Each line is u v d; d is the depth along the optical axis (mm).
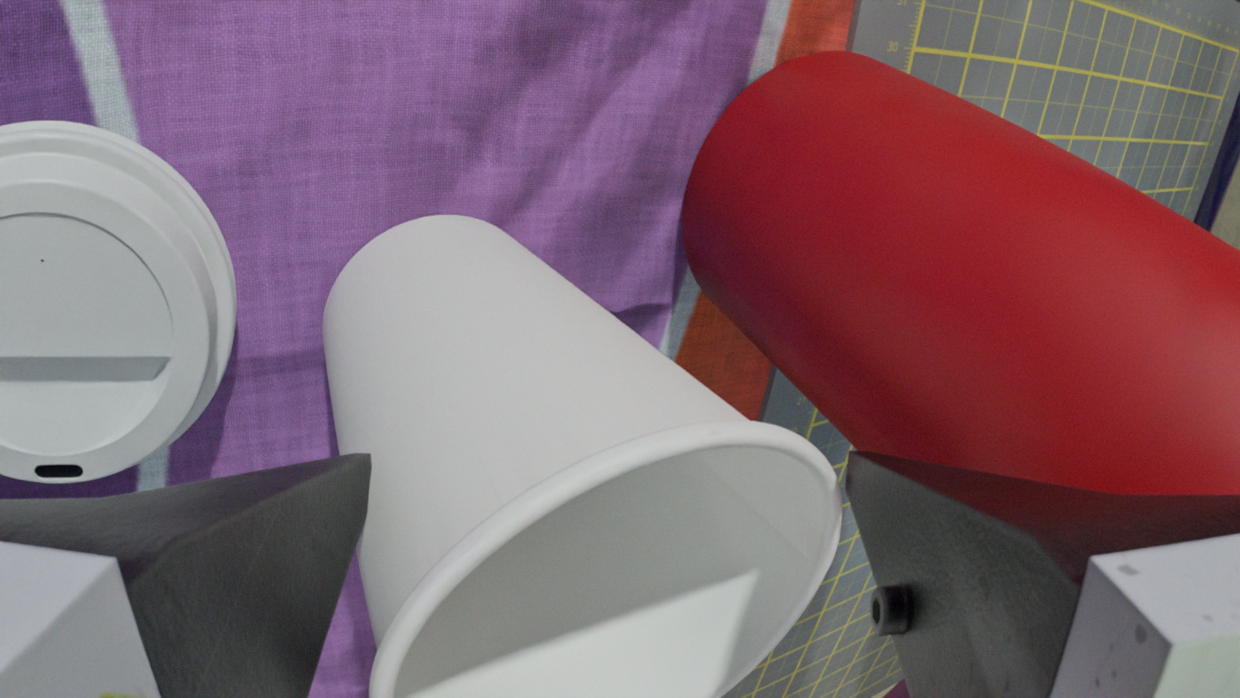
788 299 157
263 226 144
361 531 109
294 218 147
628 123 173
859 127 153
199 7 117
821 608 351
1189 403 89
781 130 165
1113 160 282
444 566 83
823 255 147
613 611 148
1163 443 90
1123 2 235
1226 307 94
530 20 149
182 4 115
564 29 154
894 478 91
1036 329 110
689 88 175
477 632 140
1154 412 93
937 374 123
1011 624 59
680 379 113
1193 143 318
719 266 181
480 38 146
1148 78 267
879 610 85
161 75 119
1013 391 111
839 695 440
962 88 215
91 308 121
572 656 142
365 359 128
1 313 112
